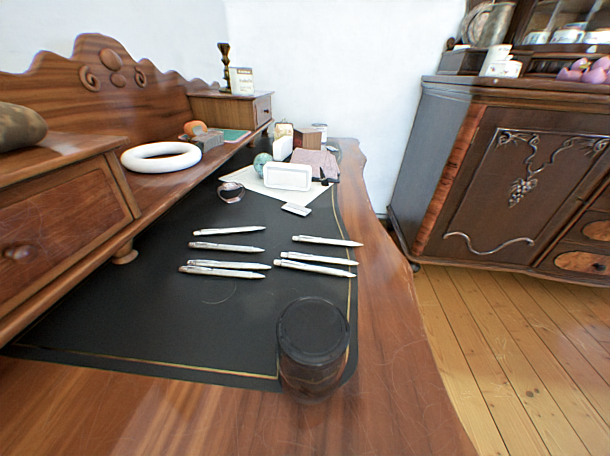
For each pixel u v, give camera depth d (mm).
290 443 197
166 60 814
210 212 503
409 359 261
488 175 968
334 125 1495
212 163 552
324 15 1189
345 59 1289
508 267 1239
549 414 845
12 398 213
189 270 346
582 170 921
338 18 1191
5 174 186
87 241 269
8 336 198
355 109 1430
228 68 858
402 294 339
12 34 416
